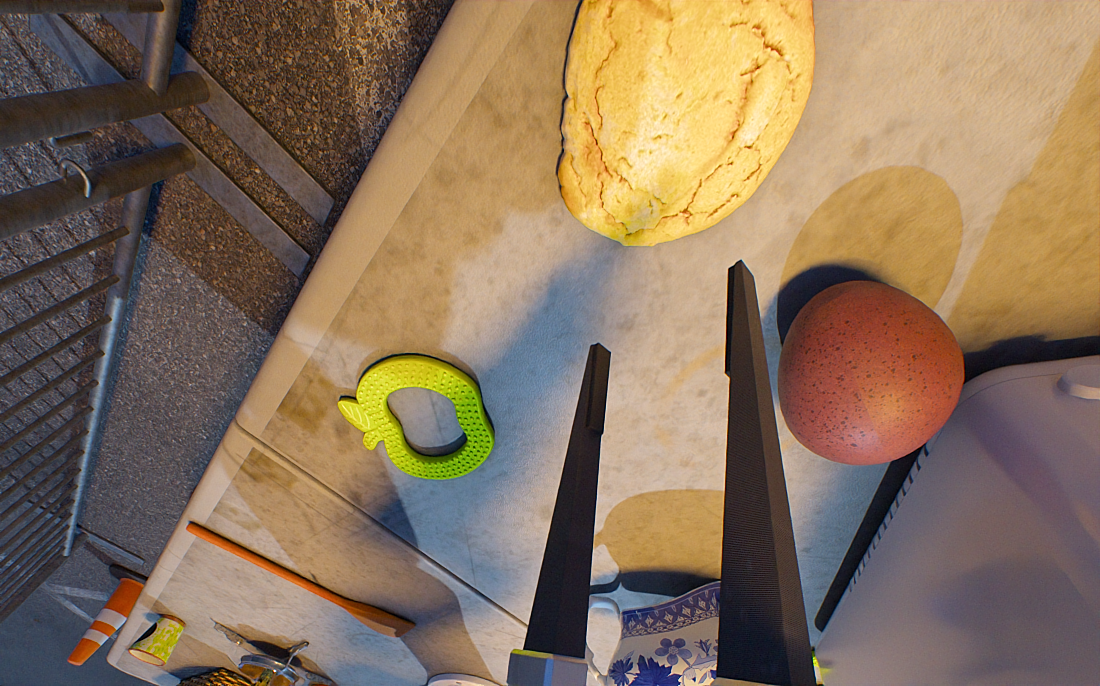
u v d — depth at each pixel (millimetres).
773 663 84
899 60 142
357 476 338
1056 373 178
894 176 162
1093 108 142
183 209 912
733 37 135
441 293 224
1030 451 164
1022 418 171
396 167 189
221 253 965
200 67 730
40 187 617
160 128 804
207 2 680
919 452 239
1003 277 178
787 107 147
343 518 381
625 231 182
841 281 189
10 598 1720
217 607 578
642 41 139
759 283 195
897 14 136
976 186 160
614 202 171
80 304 1131
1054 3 129
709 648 296
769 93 143
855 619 291
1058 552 148
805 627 92
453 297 225
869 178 164
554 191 184
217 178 846
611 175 166
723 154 155
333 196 838
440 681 595
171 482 1634
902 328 161
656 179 163
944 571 204
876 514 274
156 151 769
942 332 162
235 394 1258
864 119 153
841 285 173
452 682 590
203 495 396
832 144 159
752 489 97
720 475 274
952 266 178
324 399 289
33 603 2959
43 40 742
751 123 148
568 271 206
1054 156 151
